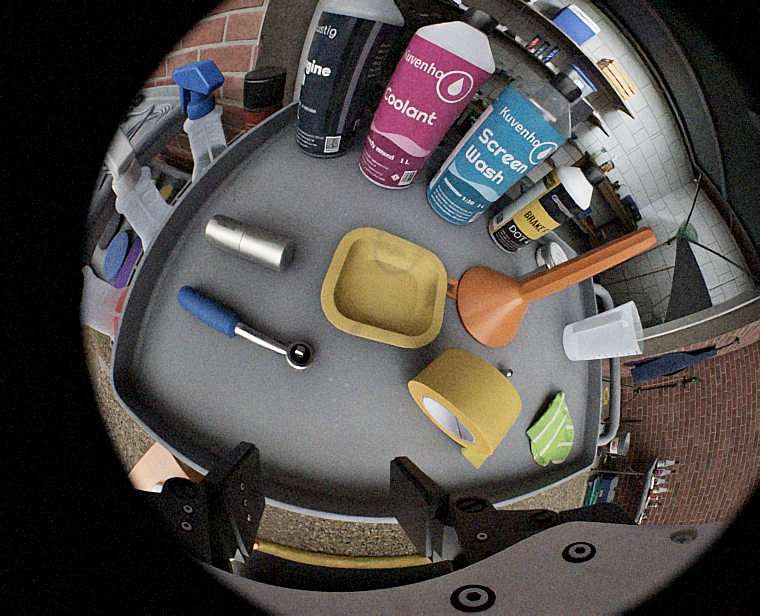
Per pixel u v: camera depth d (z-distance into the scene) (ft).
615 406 1.030
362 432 0.500
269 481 0.283
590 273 0.520
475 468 0.623
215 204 0.412
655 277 6.509
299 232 0.577
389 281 0.686
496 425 0.402
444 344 0.733
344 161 0.745
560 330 1.156
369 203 0.751
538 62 3.728
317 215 0.626
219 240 0.364
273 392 0.410
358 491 0.417
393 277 0.698
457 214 0.870
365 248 0.657
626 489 4.099
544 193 0.762
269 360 0.432
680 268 3.422
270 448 0.344
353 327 0.526
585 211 7.777
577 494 4.290
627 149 5.574
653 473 3.057
